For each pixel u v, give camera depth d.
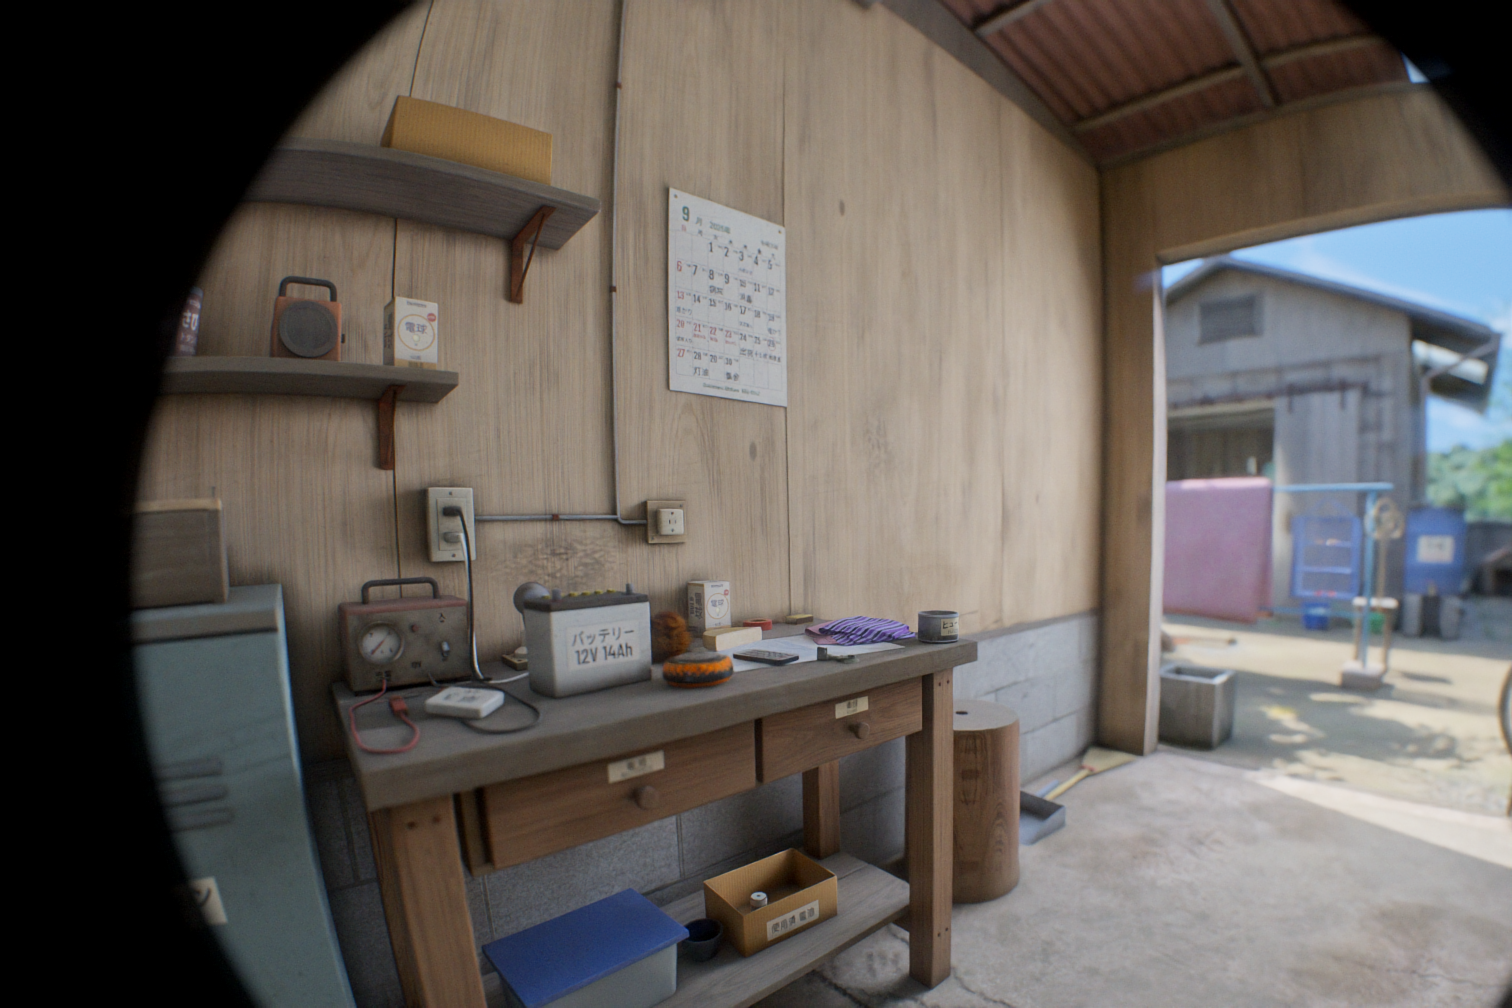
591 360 1.187
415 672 0.890
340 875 0.928
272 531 0.851
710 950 1.143
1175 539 4.416
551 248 1.107
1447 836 1.796
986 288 2.047
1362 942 1.354
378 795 0.580
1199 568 4.313
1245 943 1.403
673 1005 1.033
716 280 1.358
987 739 1.607
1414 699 3.335
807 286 1.537
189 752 0.490
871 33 1.625
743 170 1.386
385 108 0.883
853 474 1.683
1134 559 2.633
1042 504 2.364
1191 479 11.354
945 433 1.941
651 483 1.291
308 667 0.895
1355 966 1.273
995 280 2.079
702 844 1.424
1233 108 2.202
